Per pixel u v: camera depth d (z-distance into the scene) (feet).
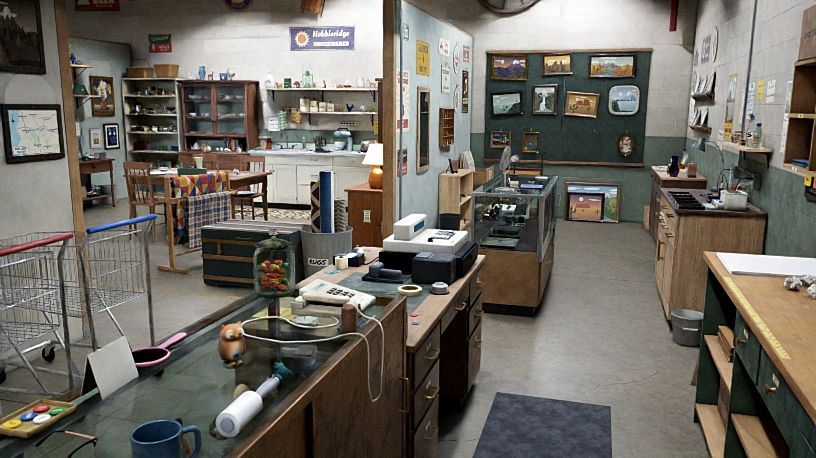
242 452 4.034
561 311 17.041
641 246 25.166
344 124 33.499
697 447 10.250
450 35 26.618
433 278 10.143
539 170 31.218
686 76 28.795
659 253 17.283
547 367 13.357
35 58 13.025
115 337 14.859
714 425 10.215
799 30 13.078
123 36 36.325
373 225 21.645
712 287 10.595
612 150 30.157
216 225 19.359
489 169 30.008
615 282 19.927
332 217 17.867
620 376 12.940
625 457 9.938
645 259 23.002
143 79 35.401
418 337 7.864
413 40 21.561
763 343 6.645
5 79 12.458
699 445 10.312
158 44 35.795
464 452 10.042
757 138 14.703
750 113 16.922
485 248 16.573
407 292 9.529
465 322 11.082
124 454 9.899
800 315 7.350
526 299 16.438
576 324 16.027
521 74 30.646
